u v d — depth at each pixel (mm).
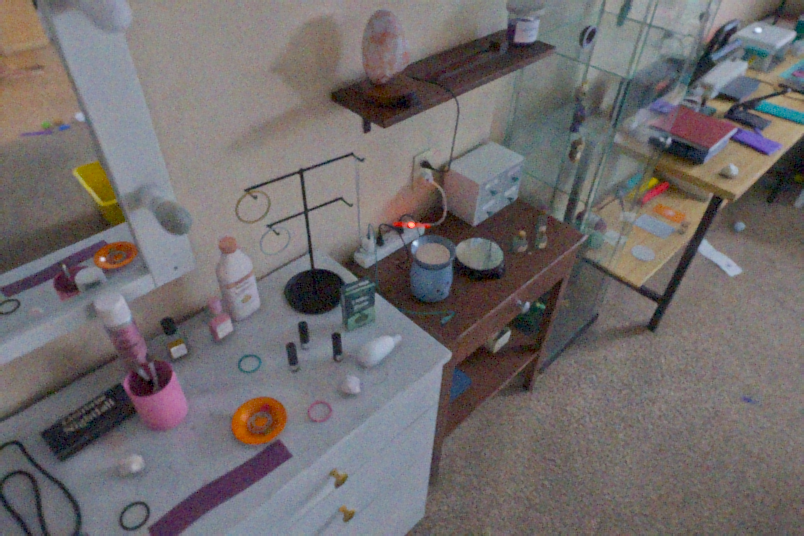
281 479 933
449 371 1404
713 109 2171
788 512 1786
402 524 1555
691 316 2415
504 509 1768
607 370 2186
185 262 1064
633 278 2293
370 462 1151
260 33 984
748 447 1954
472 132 1629
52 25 718
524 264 1500
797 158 2864
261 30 982
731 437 1981
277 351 1133
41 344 937
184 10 871
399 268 1475
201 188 1063
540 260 1514
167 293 1135
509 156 1626
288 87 1086
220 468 944
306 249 1371
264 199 1190
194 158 1019
